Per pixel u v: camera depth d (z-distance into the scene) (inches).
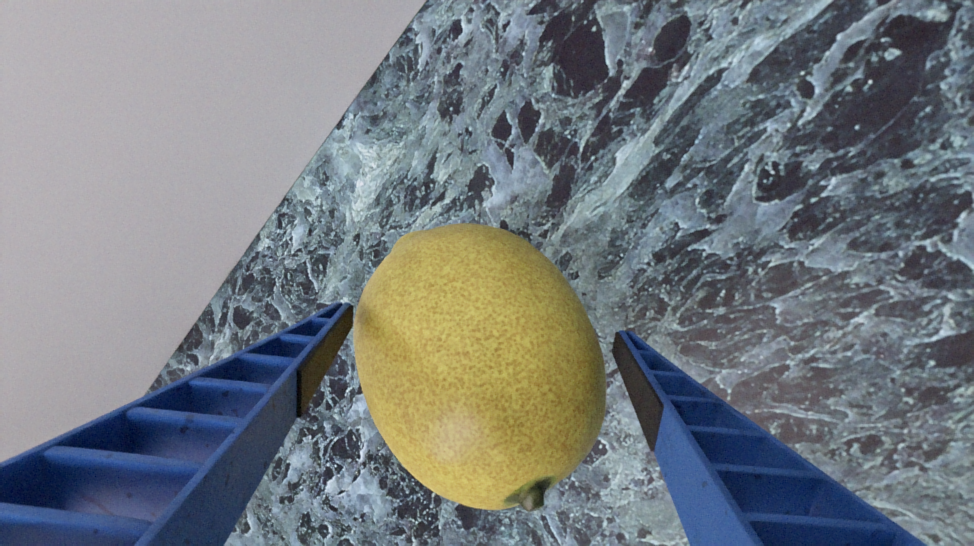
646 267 11.32
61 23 9.61
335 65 14.06
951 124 8.27
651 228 11.17
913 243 8.73
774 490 4.01
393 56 14.60
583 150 11.82
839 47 8.98
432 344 5.96
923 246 8.66
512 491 5.93
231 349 21.09
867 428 9.39
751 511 4.06
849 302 9.33
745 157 10.01
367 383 6.46
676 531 11.61
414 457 6.11
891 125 8.71
